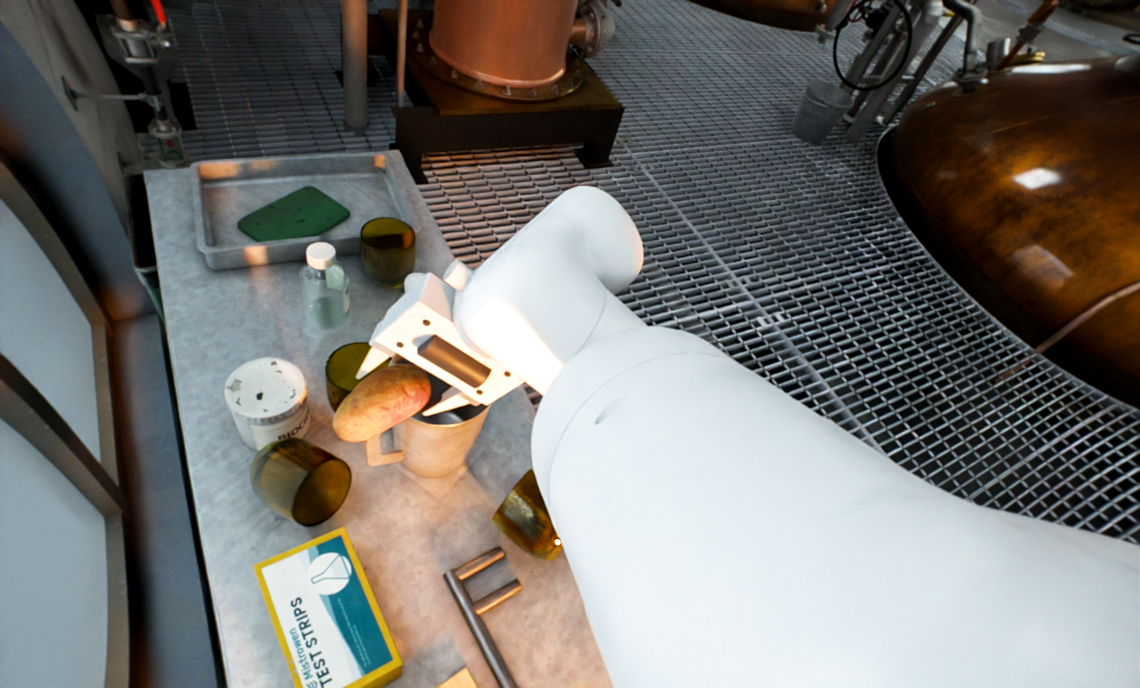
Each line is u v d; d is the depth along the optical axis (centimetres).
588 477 15.4
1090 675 8.5
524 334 31.1
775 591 9.5
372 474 71.7
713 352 18.9
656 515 12.4
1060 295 256.7
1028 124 286.3
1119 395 266.4
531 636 64.7
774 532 10.4
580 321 31.8
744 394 15.1
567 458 17.0
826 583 9.2
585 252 35.8
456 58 231.7
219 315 80.3
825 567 9.4
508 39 222.2
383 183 105.2
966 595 8.8
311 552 58.8
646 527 12.4
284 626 54.1
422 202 105.4
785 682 8.5
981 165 284.4
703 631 9.9
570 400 18.5
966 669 8.0
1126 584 10.7
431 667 60.4
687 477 12.6
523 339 31.2
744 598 9.7
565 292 31.4
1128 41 707.7
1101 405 276.6
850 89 342.7
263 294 84.3
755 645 9.1
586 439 16.4
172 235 86.8
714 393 15.2
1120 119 273.8
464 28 222.0
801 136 344.0
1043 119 285.4
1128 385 260.2
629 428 15.2
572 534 15.6
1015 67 341.3
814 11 465.6
